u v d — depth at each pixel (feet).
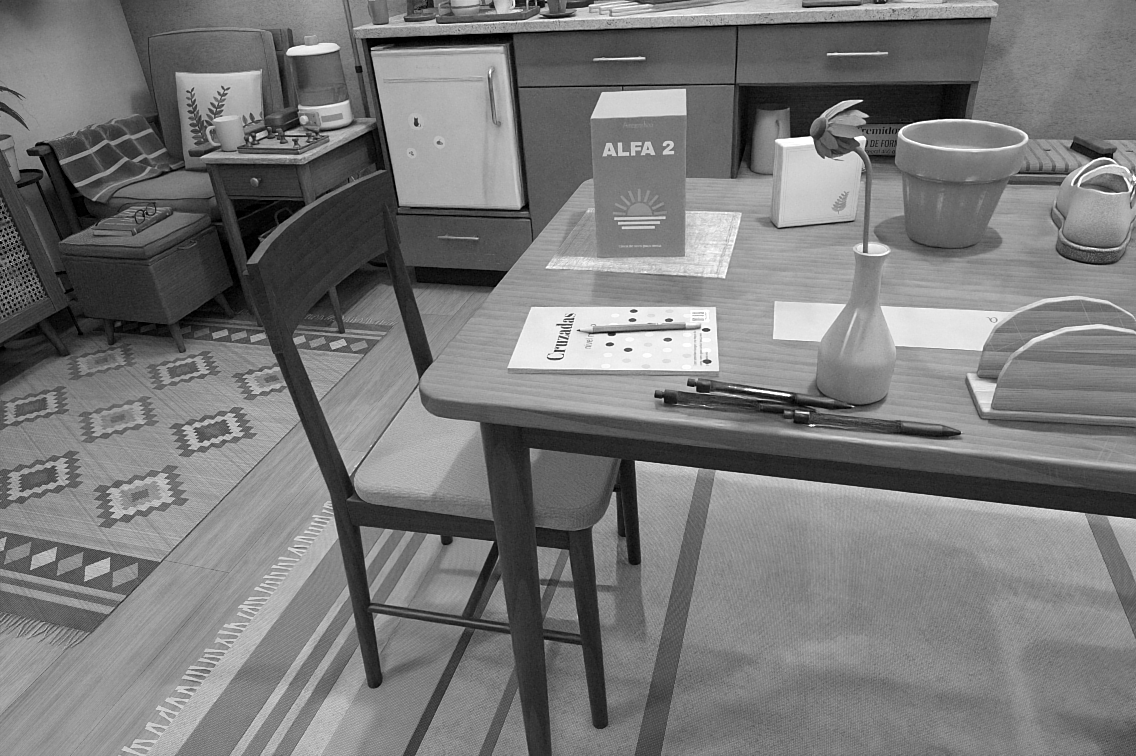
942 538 5.081
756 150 7.535
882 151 7.797
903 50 6.462
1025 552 4.923
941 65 6.442
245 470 6.257
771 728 4.004
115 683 4.542
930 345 2.457
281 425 6.795
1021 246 3.073
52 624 4.976
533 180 8.000
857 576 4.852
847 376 2.147
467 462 3.640
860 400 2.177
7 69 8.583
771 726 4.014
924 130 3.180
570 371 2.457
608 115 2.977
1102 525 5.077
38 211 9.103
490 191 8.161
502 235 8.436
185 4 9.682
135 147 9.349
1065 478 1.952
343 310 8.789
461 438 3.811
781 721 4.034
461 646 4.597
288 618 4.874
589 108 7.450
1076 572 4.751
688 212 3.655
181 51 9.289
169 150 9.823
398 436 3.863
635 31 6.971
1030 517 5.189
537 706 3.387
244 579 5.215
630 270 3.119
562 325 2.710
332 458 3.543
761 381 2.347
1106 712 3.940
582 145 7.661
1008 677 4.158
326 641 4.696
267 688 4.429
